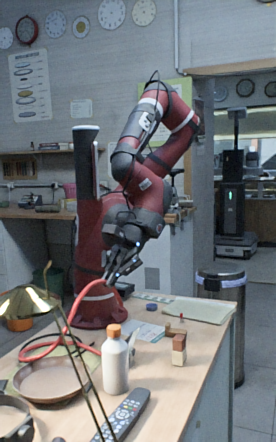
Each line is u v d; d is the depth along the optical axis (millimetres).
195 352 1037
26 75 3516
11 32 3490
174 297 1445
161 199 1081
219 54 2845
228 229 4737
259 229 5266
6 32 3510
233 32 2781
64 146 3392
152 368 967
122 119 3238
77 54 3283
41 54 3415
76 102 3372
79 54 3276
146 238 1051
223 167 4663
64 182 3579
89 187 1177
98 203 1197
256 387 2163
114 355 842
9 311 493
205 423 1048
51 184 3565
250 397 2077
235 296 2046
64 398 830
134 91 3151
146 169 1080
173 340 961
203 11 2832
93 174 1102
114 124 3275
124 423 741
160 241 2643
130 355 972
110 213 1195
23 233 3442
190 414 805
